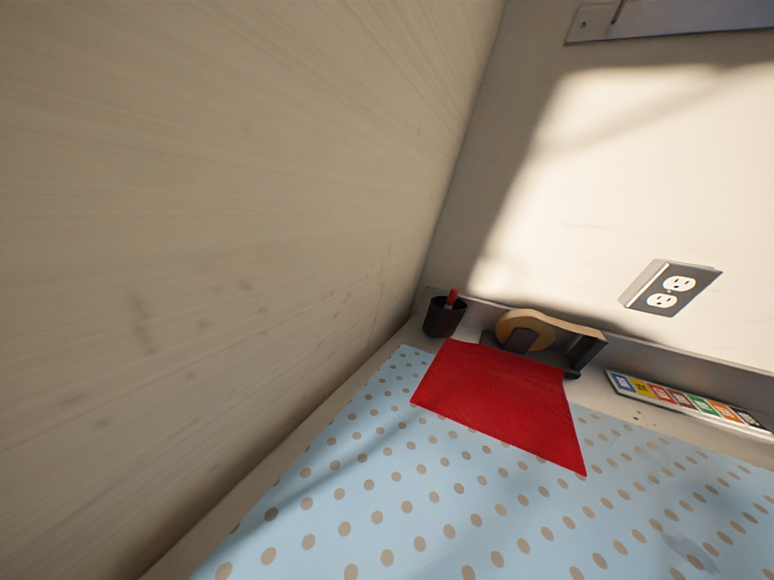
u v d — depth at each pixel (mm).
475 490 260
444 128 357
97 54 84
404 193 335
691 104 330
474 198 492
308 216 200
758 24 283
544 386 433
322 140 180
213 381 188
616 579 208
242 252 163
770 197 338
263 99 134
